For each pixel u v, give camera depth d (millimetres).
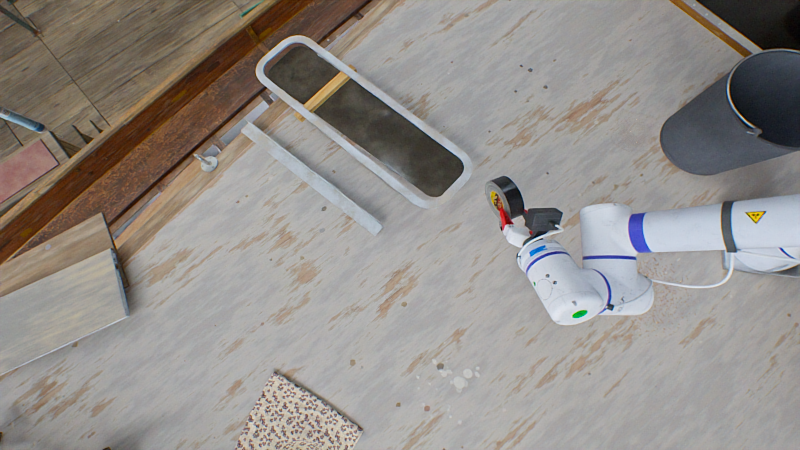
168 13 2483
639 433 926
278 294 1014
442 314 997
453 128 1123
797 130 930
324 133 1132
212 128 1670
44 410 958
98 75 2379
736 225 540
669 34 1191
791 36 3414
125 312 970
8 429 950
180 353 981
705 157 979
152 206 1580
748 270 1002
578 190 1074
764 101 997
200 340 988
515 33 1198
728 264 1006
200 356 978
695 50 1177
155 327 1000
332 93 1094
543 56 1178
